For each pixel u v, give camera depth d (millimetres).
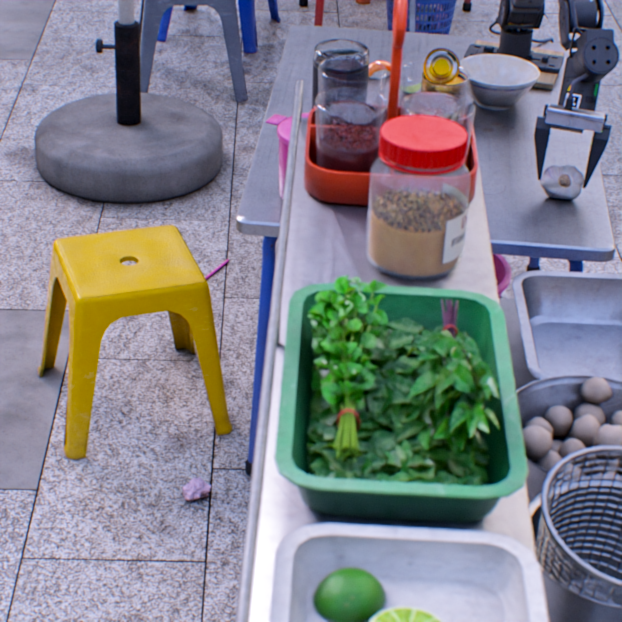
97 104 3715
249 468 2600
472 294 1167
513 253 2301
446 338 1056
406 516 977
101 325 2548
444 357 1052
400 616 878
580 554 1230
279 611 870
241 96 4044
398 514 976
